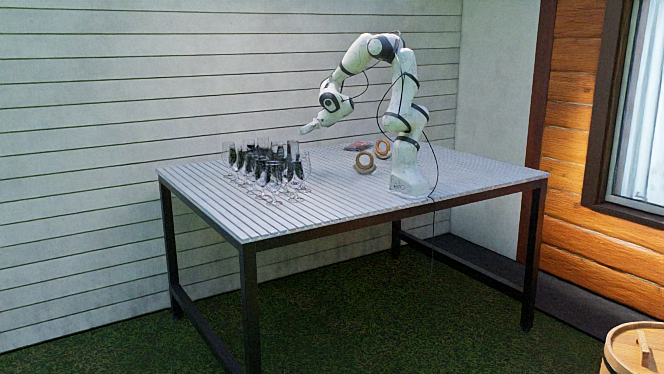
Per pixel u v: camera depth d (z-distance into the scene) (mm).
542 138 3534
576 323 3066
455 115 4163
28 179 2695
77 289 2943
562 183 3460
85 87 2735
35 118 2650
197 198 2354
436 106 4036
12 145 2625
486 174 2708
